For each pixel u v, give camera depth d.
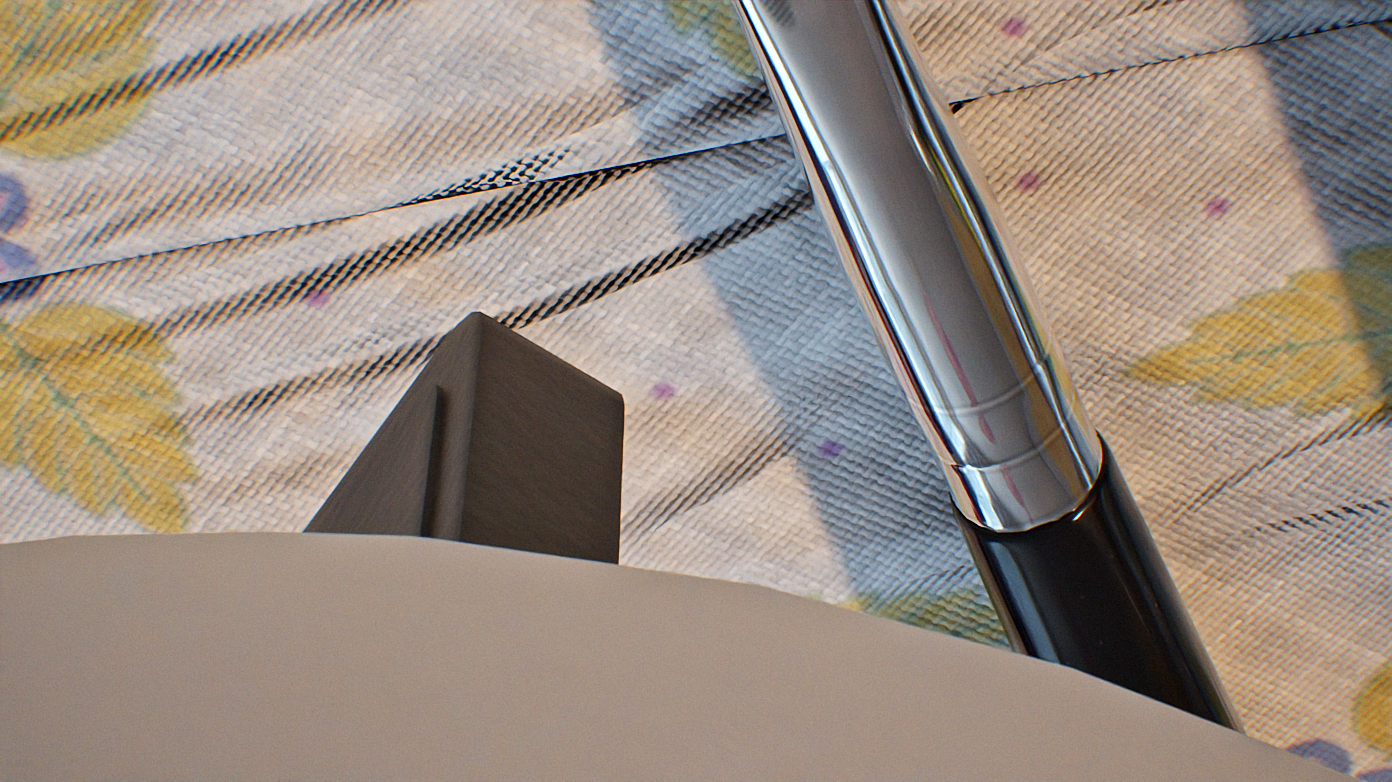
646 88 0.179
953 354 0.179
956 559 0.202
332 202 0.182
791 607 0.068
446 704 0.062
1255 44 0.180
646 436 0.194
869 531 0.200
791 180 0.184
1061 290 0.190
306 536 0.069
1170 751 0.067
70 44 0.175
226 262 0.184
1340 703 0.212
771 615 0.068
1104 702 0.068
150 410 0.191
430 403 0.096
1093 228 0.187
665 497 0.197
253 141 0.180
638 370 0.191
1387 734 0.214
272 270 0.185
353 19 0.175
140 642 0.063
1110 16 0.179
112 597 0.065
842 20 0.167
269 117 0.179
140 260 0.184
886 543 0.201
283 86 0.178
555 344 0.190
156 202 0.182
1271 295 0.191
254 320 0.187
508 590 0.066
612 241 0.185
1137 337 0.192
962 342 0.179
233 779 0.059
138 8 0.174
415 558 0.068
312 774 0.059
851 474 0.197
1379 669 0.210
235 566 0.066
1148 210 0.187
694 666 0.064
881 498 0.199
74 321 0.186
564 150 0.181
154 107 0.178
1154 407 0.196
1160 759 0.066
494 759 0.060
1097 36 0.179
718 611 0.067
